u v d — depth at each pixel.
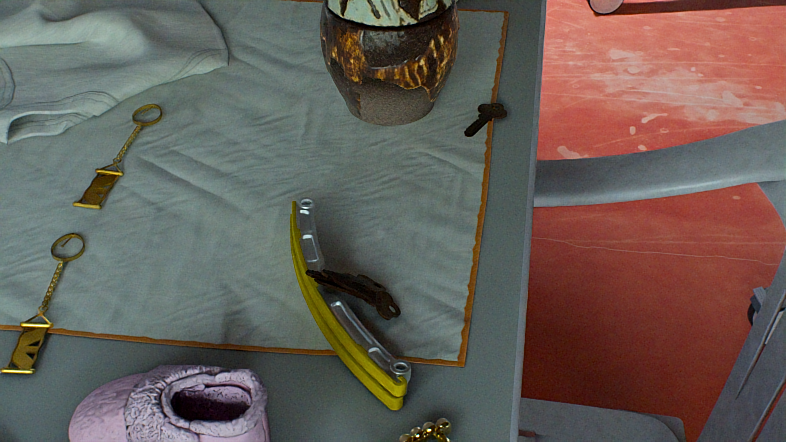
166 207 1.003
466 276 0.937
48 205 1.007
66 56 1.168
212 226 0.984
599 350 1.939
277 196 1.013
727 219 2.185
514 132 1.082
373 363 0.836
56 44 1.190
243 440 0.756
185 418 0.817
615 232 2.160
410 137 1.076
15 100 1.112
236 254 0.958
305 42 1.199
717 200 2.226
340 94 1.129
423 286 0.929
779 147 1.091
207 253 0.959
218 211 0.999
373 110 1.074
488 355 0.874
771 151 1.094
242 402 0.789
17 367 0.869
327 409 0.836
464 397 0.844
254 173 1.038
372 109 1.073
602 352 1.936
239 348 0.880
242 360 0.872
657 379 1.891
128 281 0.935
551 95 2.491
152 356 0.876
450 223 0.986
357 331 0.865
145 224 0.987
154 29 1.184
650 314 2.001
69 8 1.212
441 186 1.023
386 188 1.020
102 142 1.074
